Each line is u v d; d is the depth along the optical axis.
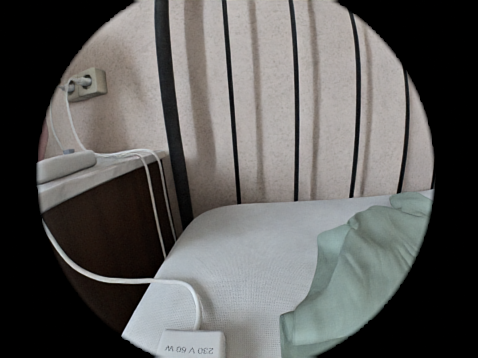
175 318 0.142
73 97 0.398
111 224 0.264
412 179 0.443
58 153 0.489
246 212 0.334
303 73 0.395
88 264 0.208
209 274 0.194
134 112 0.443
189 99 0.427
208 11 0.368
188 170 0.477
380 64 0.372
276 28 0.371
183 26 0.380
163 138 0.457
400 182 0.388
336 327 0.104
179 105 0.432
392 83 0.381
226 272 0.195
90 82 0.386
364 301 0.113
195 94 0.423
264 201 0.488
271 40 0.379
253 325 0.133
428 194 0.316
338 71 0.387
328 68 0.387
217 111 0.431
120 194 0.292
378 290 0.119
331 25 0.358
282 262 0.203
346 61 0.379
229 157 0.460
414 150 0.421
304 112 0.419
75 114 0.452
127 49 0.399
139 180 0.351
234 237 0.260
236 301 0.158
